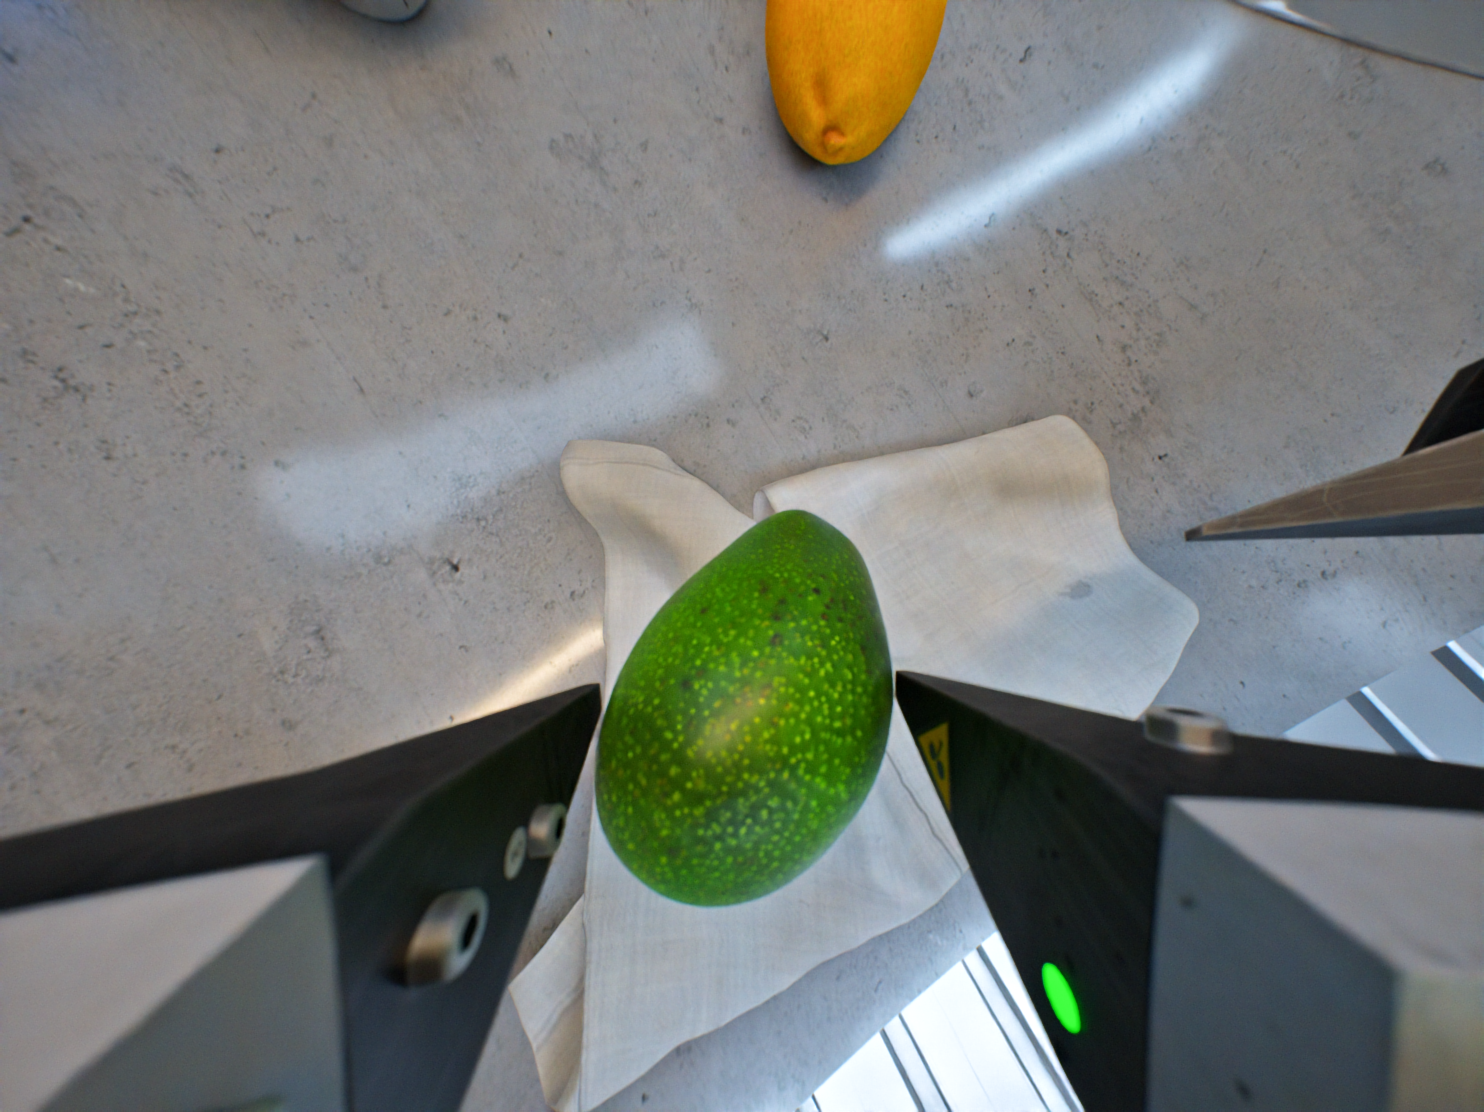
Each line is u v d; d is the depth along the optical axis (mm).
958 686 84
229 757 202
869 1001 208
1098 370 264
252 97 242
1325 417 269
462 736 64
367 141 244
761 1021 203
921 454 234
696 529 194
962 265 266
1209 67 293
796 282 256
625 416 237
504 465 227
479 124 251
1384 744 246
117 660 204
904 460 232
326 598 212
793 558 99
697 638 84
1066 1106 222
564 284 244
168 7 244
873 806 189
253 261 231
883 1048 207
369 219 239
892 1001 209
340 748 205
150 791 199
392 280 236
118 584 208
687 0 272
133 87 237
